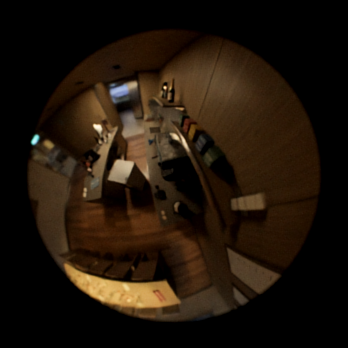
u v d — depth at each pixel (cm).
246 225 27.6
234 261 26.7
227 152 38.5
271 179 14.7
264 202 15.2
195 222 134.4
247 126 19.7
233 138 30.6
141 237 126.1
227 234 45.3
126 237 118.3
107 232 110.5
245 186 30.1
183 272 87.4
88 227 95.9
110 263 48.7
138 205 159.9
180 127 61.9
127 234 122.6
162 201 88.3
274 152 11.6
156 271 62.8
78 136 114.6
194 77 27.4
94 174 88.0
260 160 19.1
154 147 125.4
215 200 35.2
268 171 15.9
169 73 49.3
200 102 40.5
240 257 22.7
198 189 92.3
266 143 14.0
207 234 86.5
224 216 31.5
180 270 90.8
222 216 31.4
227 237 44.7
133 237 122.3
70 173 144.3
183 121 56.6
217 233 61.3
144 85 103.8
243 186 31.5
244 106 15.6
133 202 161.0
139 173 144.6
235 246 32.9
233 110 22.1
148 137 137.2
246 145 24.4
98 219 118.5
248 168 26.7
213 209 33.7
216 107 30.8
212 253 71.7
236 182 36.3
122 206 151.3
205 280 67.2
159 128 166.9
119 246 101.6
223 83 15.7
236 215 31.8
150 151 120.4
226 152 39.3
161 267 73.5
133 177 120.1
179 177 105.1
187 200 92.2
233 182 38.1
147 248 115.0
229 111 24.6
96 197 73.5
